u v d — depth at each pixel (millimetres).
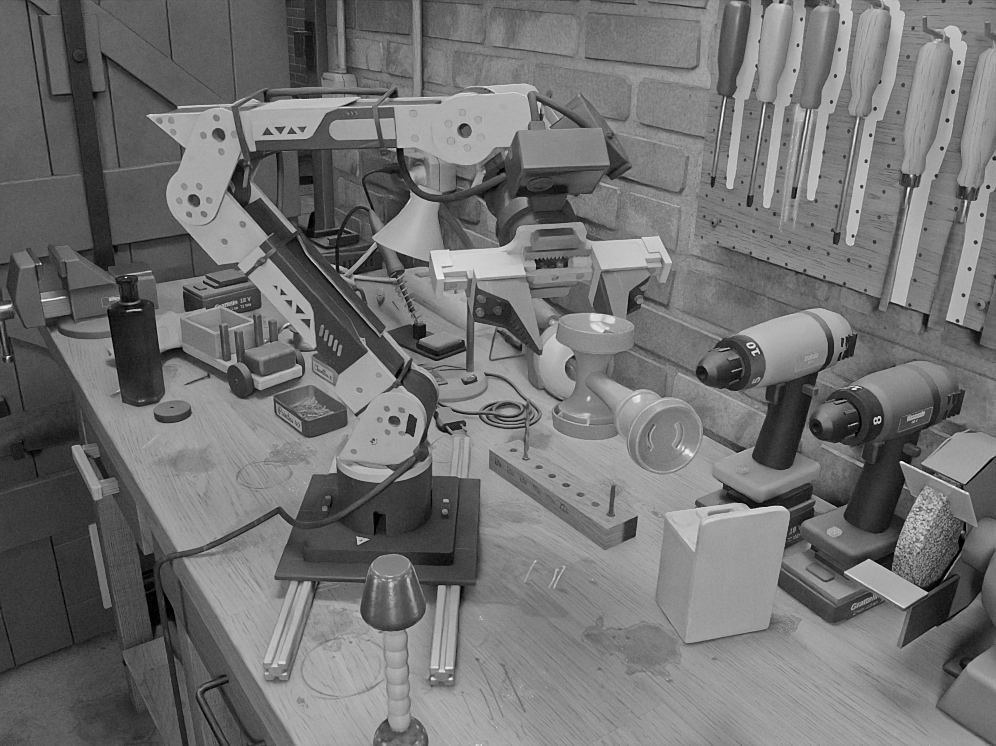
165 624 928
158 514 969
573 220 724
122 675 1982
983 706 690
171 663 949
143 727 1846
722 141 1008
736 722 714
